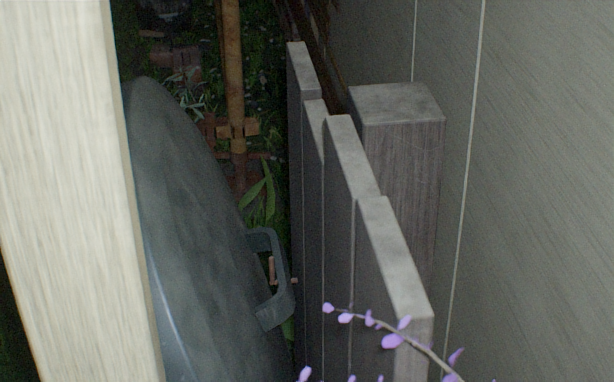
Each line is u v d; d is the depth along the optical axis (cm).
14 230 42.9
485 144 113.1
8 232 42.9
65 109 39.5
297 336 92.6
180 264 65.2
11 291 213.9
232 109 236.9
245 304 76.5
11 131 39.7
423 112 71.2
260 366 75.2
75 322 47.1
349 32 208.5
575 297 87.3
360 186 48.5
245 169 250.6
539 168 94.6
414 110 71.5
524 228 101.1
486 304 118.6
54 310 46.3
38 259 44.2
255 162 267.2
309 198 68.7
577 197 84.9
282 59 340.1
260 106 305.6
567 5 82.4
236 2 219.4
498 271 112.2
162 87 87.0
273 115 299.8
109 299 46.5
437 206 75.5
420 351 39.2
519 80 98.2
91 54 38.2
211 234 74.8
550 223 92.8
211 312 67.3
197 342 63.5
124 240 44.4
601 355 81.6
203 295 67.0
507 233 107.4
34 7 36.4
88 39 37.7
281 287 80.6
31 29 36.9
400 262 41.3
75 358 48.7
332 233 56.9
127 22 377.4
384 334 41.4
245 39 353.2
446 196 134.9
